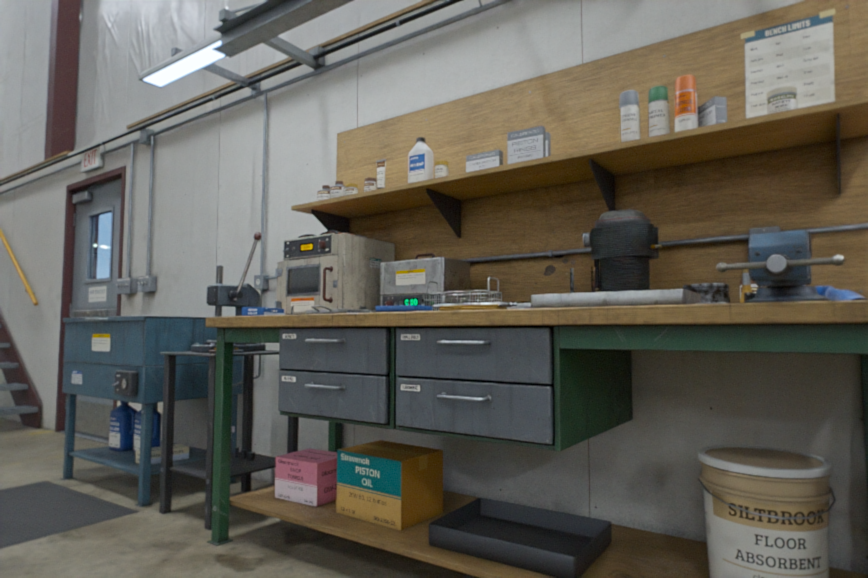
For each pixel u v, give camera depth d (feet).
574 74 7.329
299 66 10.331
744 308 3.913
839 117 4.955
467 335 5.294
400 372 5.733
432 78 8.767
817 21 5.809
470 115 8.234
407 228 8.802
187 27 14.637
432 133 8.620
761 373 5.984
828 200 5.673
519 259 7.643
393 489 6.567
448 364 5.400
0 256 19.032
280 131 10.834
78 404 15.520
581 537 6.238
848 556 5.477
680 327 4.285
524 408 4.915
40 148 19.821
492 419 5.091
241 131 11.558
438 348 5.478
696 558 5.686
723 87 6.292
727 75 6.275
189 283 12.351
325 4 7.607
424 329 5.588
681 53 6.572
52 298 16.438
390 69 9.284
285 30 8.263
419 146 7.876
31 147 20.307
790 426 5.809
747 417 6.037
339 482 7.113
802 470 4.379
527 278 7.559
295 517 6.929
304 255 8.154
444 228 8.392
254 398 10.846
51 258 16.633
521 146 6.832
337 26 11.412
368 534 6.349
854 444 5.497
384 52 9.382
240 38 8.490
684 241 6.342
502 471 7.693
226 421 7.588
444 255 8.365
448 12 8.657
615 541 6.146
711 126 5.427
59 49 17.800
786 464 4.626
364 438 9.170
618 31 7.089
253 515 8.613
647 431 6.622
